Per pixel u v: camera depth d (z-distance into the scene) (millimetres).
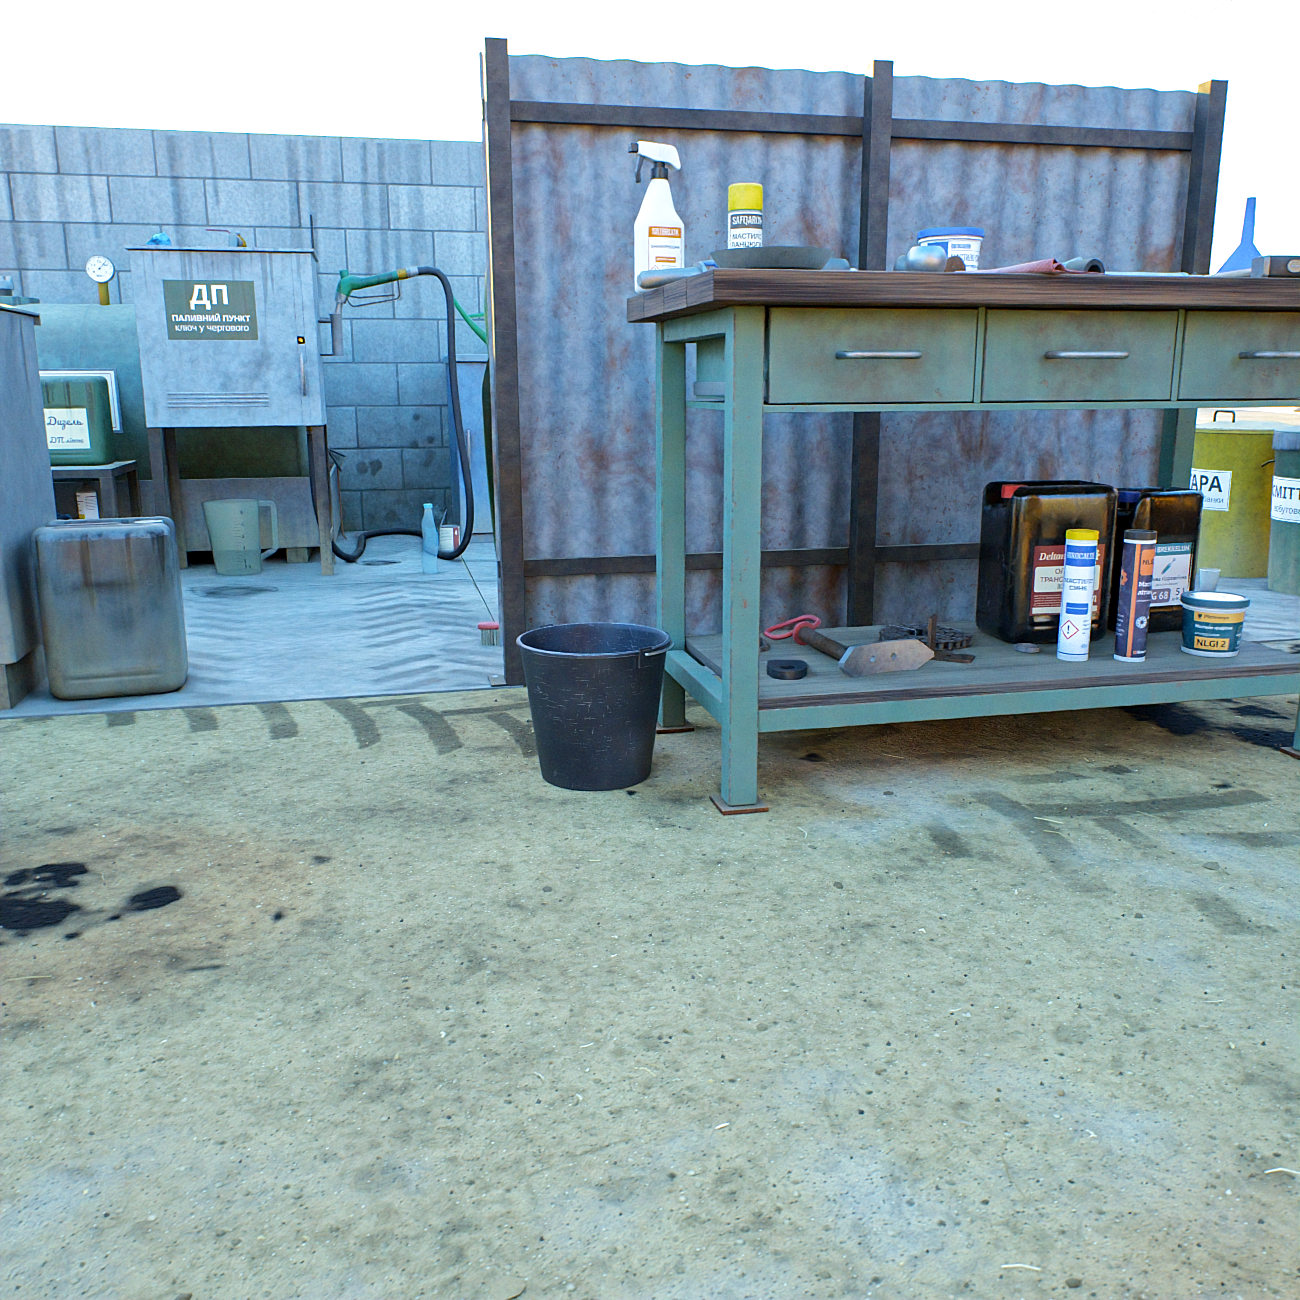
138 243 5237
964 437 2975
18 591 2624
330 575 4390
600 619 2862
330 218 5388
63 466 4123
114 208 5185
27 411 2768
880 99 2658
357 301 5492
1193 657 2210
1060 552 2275
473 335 5642
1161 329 1946
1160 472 2587
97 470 3989
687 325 2065
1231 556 4225
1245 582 4131
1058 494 2249
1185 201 2971
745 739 1939
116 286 5254
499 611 2802
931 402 1982
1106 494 2264
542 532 2779
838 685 2020
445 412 5692
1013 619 2305
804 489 2914
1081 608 2161
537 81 2555
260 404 4192
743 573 1875
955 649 2287
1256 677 2151
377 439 5649
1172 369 1967
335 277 5448
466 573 4419
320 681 2819
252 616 3618
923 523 3003
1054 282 1820
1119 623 2182
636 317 2209
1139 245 2956
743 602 1886
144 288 4028
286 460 4710
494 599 3882
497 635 3191
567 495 2787
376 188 5404
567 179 2628
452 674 2880
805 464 2901
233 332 4120
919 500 2990
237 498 4601
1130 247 2950
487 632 3190
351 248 5435
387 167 5394
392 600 3874
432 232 5501
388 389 5610
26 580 2687
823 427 2877
